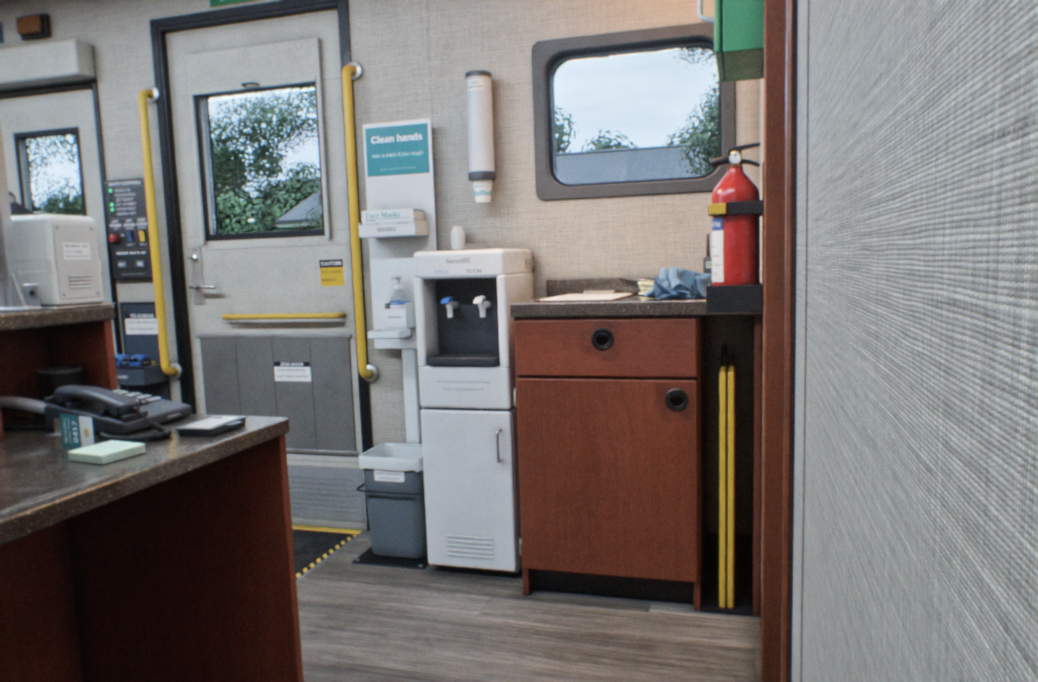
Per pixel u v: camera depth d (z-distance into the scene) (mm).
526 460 2226
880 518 299
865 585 334
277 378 2966
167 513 1518
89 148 3113
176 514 1512
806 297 642
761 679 1667
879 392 302
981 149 174
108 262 3103
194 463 1180
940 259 209
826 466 491
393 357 2795
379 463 2569
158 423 1376
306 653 1990
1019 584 149
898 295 266
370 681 1846
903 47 258
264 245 2922
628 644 1986
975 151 178
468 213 2649
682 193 2440
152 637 1568
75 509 967
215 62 2865
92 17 2990
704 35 2356
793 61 744
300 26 2772
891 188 278
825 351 499
